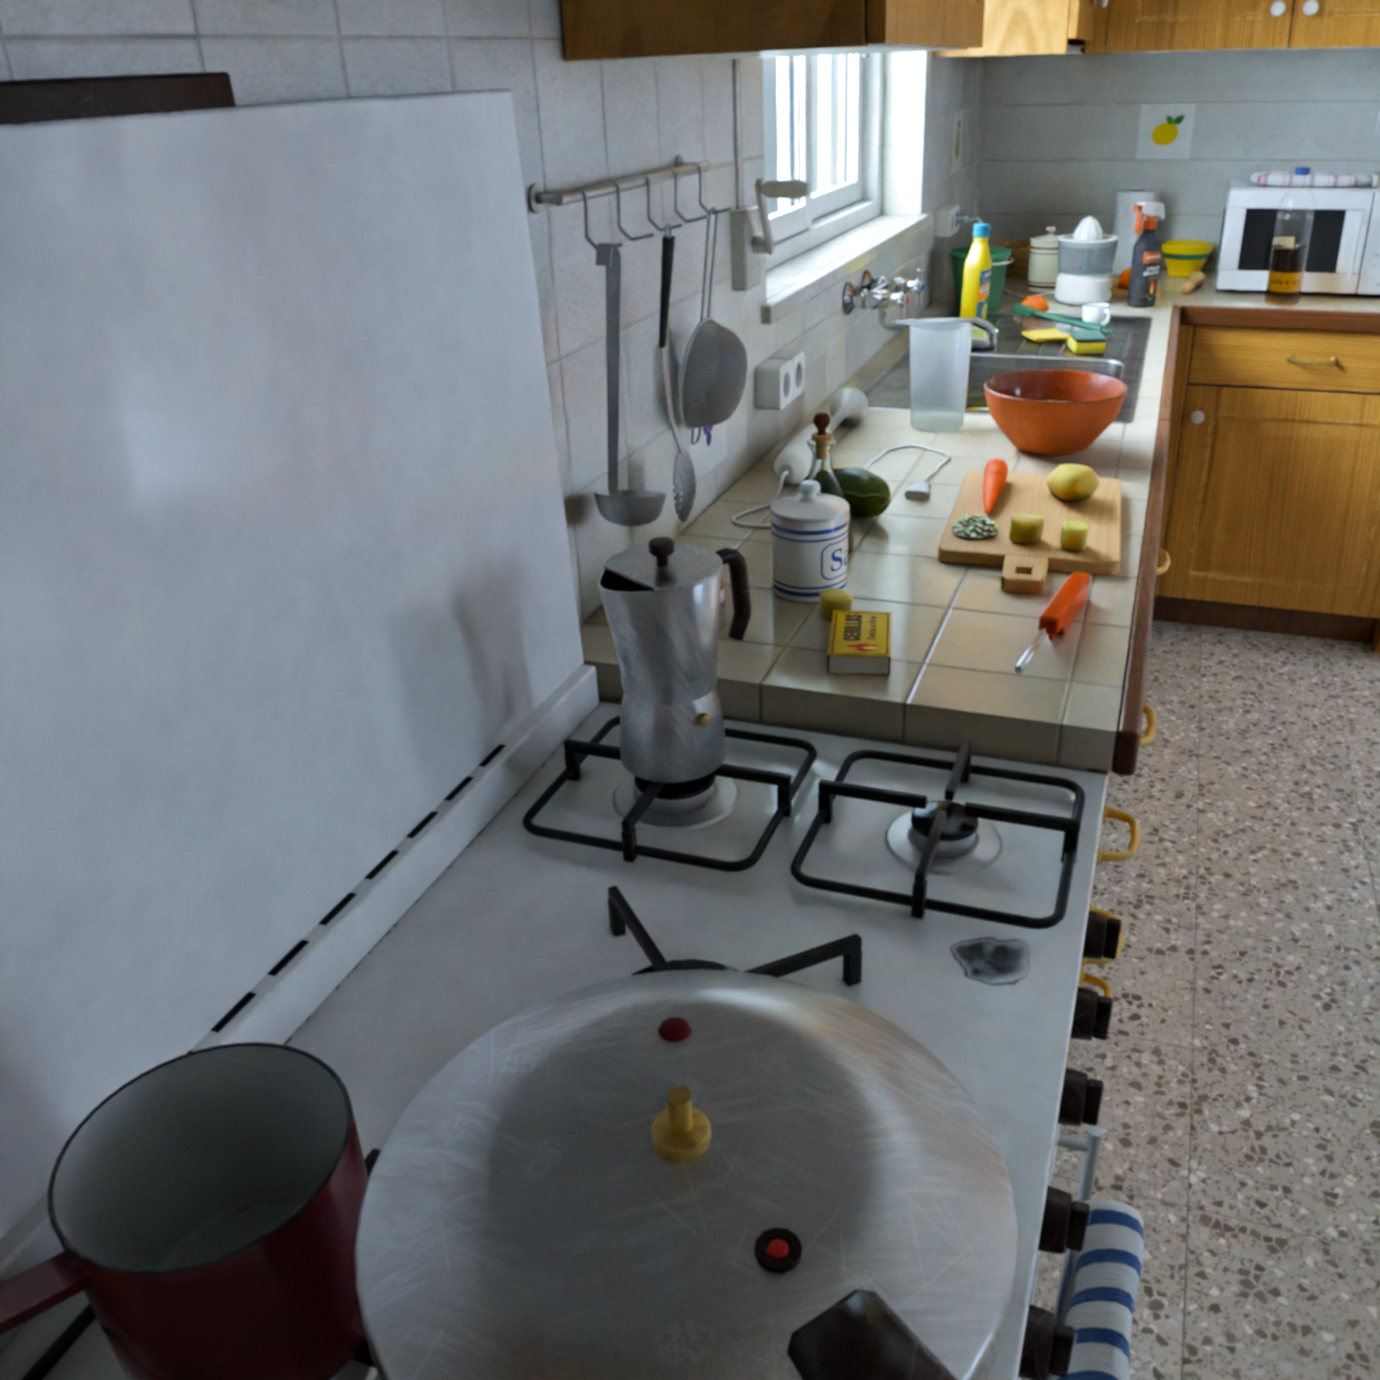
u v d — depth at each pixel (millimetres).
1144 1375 1473
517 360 1087
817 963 858
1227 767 2733
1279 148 3266
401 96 891
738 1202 412
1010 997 865
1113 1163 1766
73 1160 570
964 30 1400
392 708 960
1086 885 978
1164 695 3050
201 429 738
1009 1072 801
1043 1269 1615
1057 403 1788
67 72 655
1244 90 3234
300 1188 671
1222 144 3310
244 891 817
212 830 782
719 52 1114
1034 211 3561
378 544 921
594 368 1325
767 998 512
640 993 519
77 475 656
